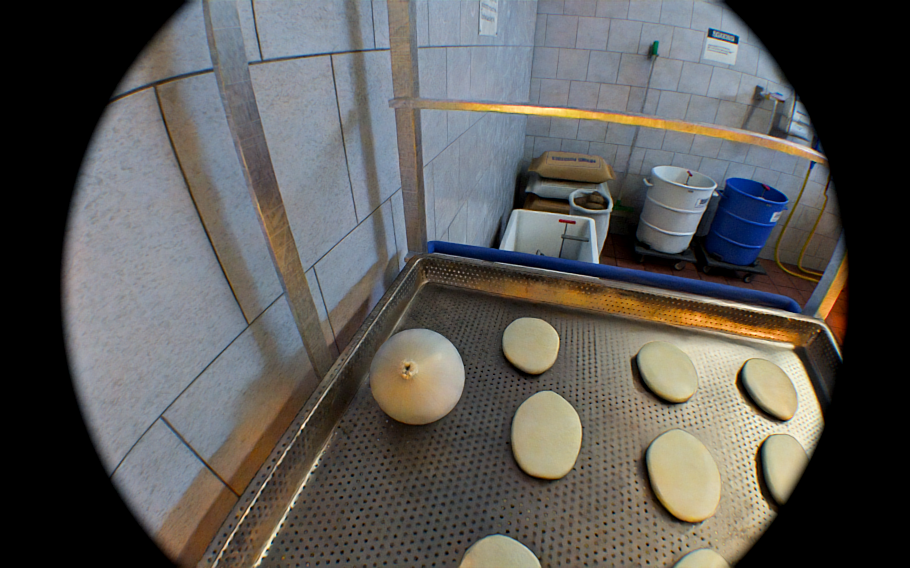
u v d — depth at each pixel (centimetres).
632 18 191.6
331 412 32.1
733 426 31.9
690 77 200.8
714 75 195.0
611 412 34.0
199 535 25.8
